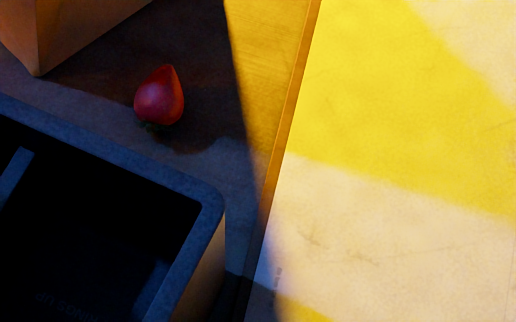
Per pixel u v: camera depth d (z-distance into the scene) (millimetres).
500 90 488
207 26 504
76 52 497
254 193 468
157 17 506
